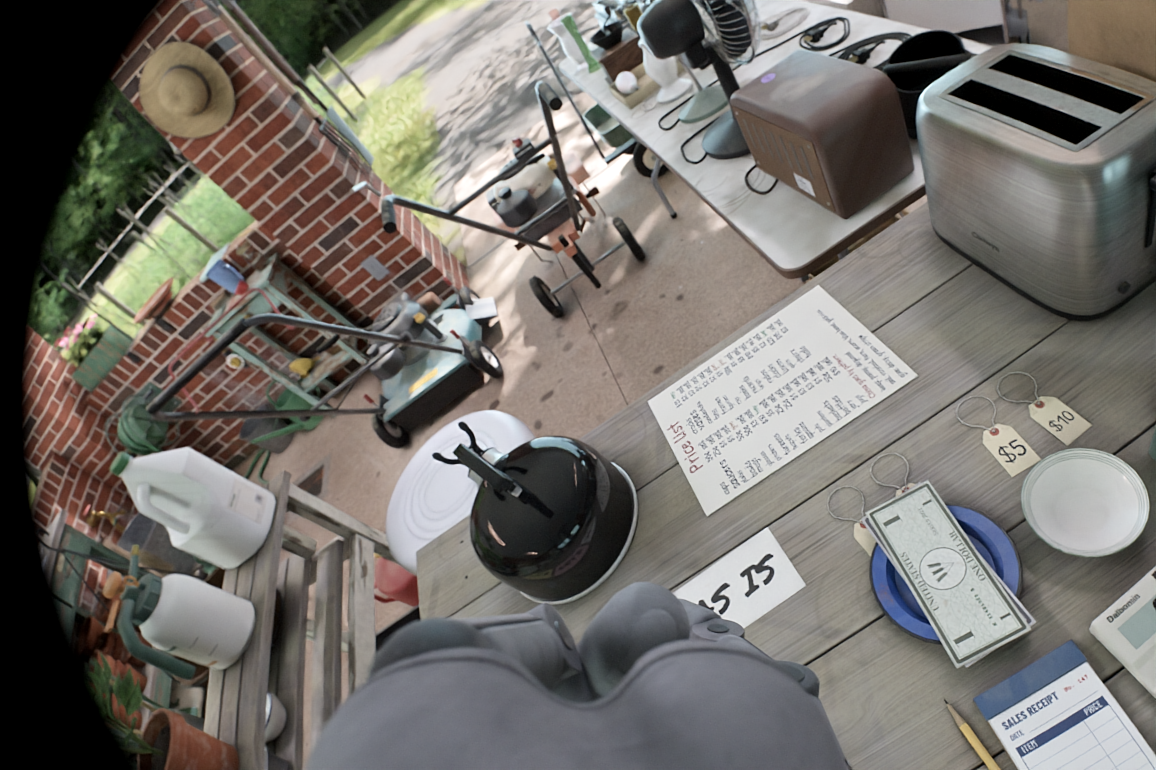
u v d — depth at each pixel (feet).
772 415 2.236
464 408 7.970
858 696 1.563
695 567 2.017
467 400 8.049
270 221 7.557
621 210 9.201
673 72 4.703
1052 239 1.695
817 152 2.701
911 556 1.665
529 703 0.267
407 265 8.745
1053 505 1.598
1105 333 1.827
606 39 5.267
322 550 4.201
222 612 2.859
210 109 6.375
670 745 0.256
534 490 2.069
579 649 0.560
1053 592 1.490
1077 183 1.498
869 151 2.776
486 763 0.226
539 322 8.373
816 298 2.489
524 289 9.125
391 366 7.540
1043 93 1.688
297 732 3.294
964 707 1.433
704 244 7.677
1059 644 1.414
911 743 1.439
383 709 0.247
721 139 3.906
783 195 3.366
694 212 8.229
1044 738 1.289
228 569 3.496
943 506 1.702
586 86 6.068
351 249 8.259
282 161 7.165
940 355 2.068
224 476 3.368
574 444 2.194
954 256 2.296
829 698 1.593
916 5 6.646
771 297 6.527
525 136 13.588
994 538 1.604
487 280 9.886
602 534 2.071
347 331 5.231
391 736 0.234
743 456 2.186
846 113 2.630
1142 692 1.266
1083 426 1.696
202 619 2.745
